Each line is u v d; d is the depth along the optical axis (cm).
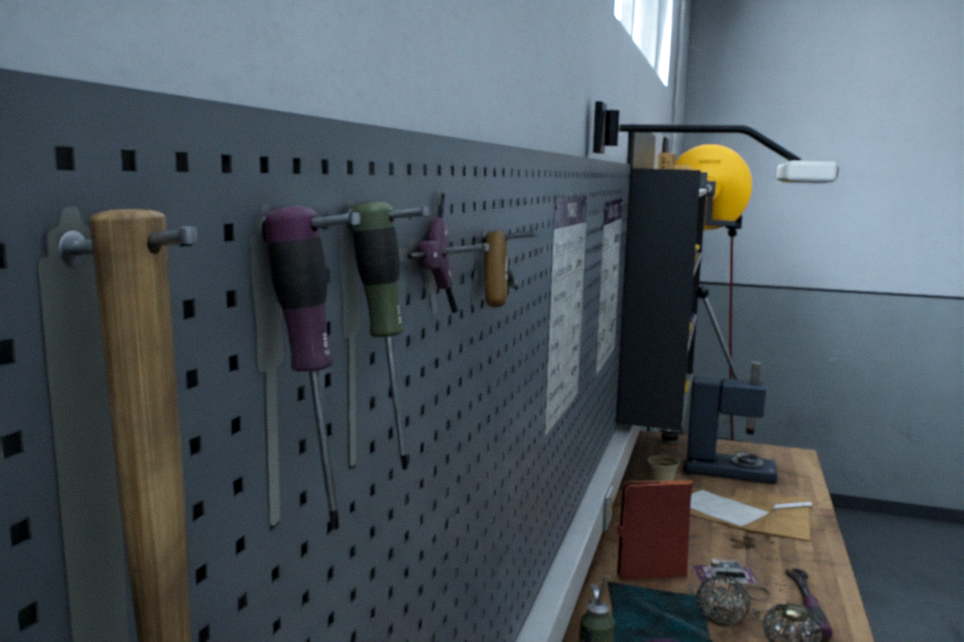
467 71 87.0
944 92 407.4
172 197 40.2
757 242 446.7
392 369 60.2
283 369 51.8
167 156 39.6
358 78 62.3
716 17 432.9
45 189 32.7
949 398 431.6
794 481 253.1
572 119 144.5
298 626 56.5
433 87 77.7
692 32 437.7
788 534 214.0
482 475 99.5
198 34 43.7
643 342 229.2
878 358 438.6
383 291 58.3
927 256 422.8
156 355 33.5
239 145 45.3
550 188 123.9
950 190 414.3
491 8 93.5
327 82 57.7
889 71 413.1
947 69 405.3
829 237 435.3
